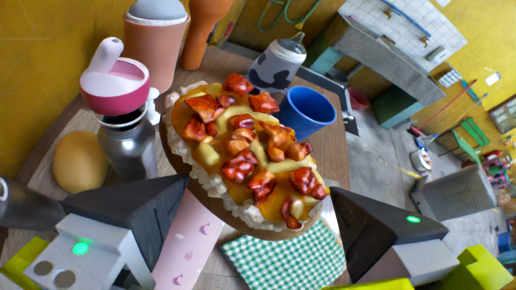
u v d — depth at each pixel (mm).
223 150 96
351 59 1871
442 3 978
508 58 1085
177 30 190
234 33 1800
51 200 143
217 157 92
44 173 169
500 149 2512
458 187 1271
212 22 253
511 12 625
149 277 55
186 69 342
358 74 2030
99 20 189
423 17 1187
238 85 101
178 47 227
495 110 1750
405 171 1870
